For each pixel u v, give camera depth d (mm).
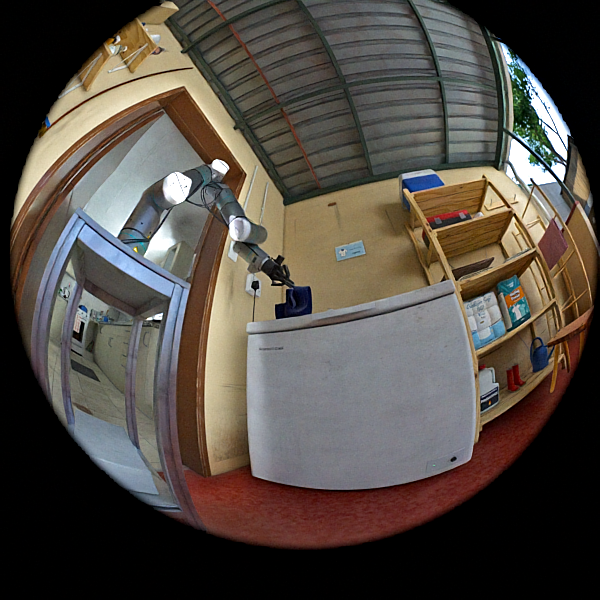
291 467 417
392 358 570
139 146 1246
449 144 1494
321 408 554
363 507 161
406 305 652
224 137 1294
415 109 1275
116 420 413
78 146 218
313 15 566
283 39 807
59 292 1300
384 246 1521
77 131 182
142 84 442
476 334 697
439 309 585
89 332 1958
